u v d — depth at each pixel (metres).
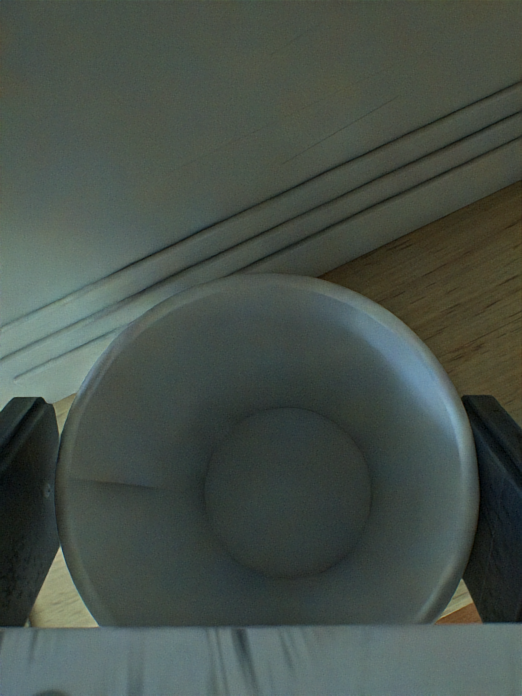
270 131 0.121
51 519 0.105
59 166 0.104
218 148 0.119
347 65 0.113
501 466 0.086
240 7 0.090
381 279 0.204
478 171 0.185
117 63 0.089
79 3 0.078
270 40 0.099
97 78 0.090
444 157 0.161
